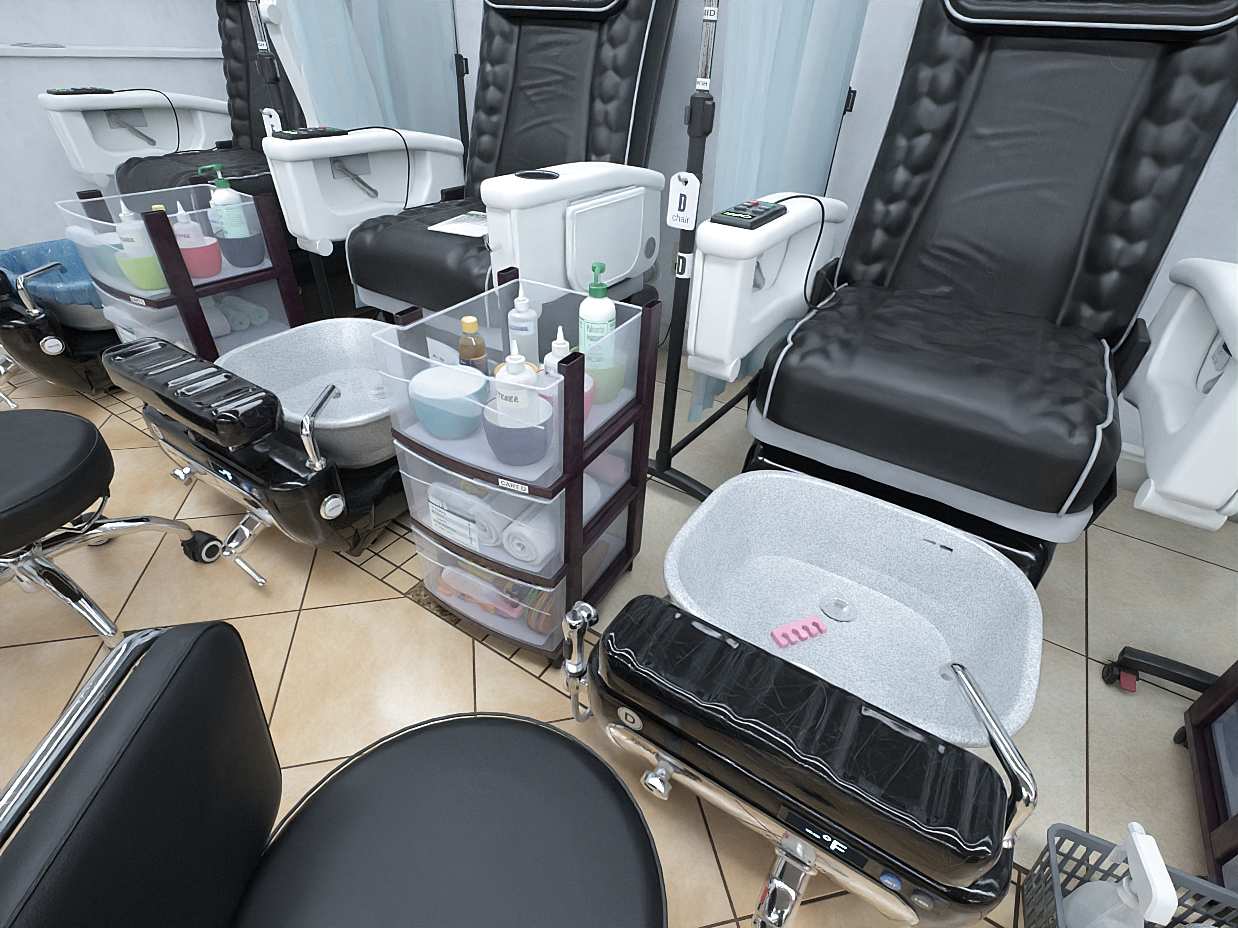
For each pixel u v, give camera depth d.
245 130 2.300
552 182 1.196
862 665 0.965
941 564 1.022
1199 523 0.811
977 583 0.978
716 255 0.964
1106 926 0.845
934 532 1.018
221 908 0.494
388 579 1.351
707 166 1.999
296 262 2.167
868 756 0.610
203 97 2.260
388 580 1.348
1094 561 1.512
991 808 0.564
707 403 1.629
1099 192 1.117
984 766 0.602
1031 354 1.043
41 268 1.664
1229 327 0.748
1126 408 1.692
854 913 0.870
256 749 0.556
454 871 0.541
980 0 1.080
